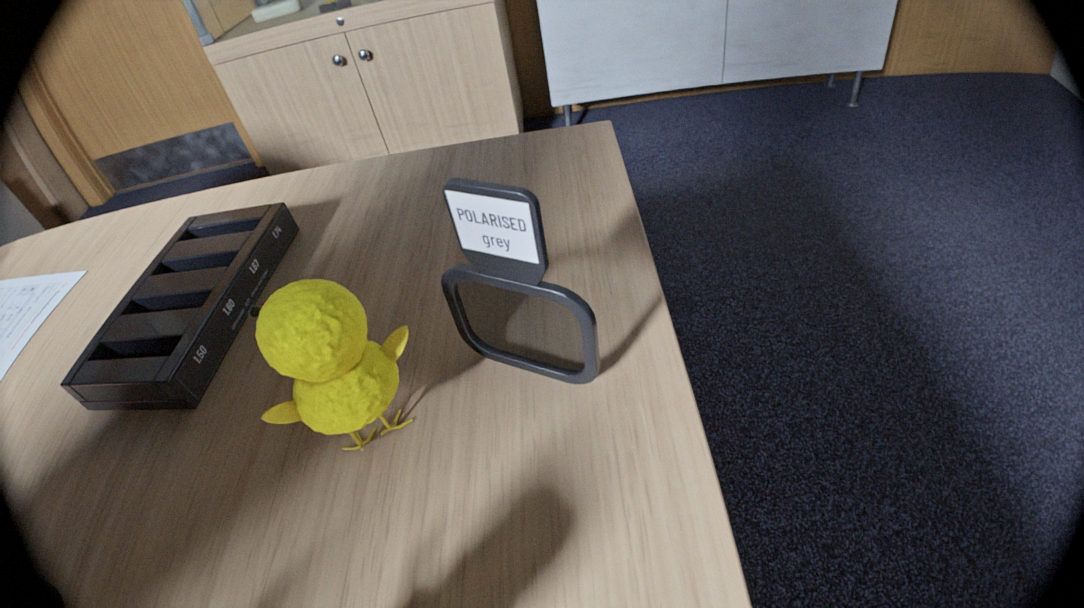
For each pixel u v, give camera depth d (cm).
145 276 26.1
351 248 28.6
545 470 17.3
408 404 20.1
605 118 196.4
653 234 141.1
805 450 90.5
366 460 18.6
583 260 24.9
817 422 94.0
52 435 21.5
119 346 22.8
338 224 30.6
